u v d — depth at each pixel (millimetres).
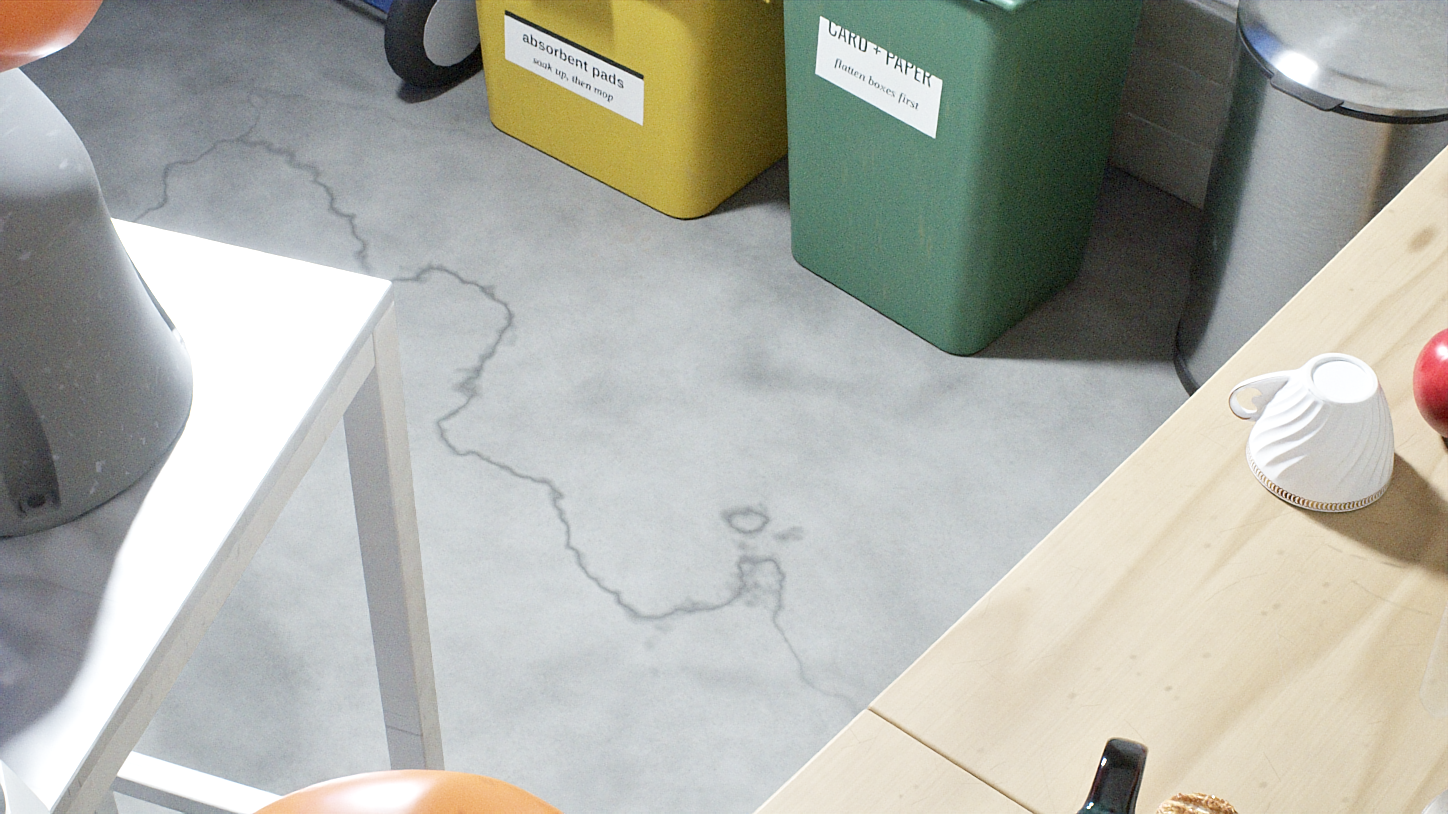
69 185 1315
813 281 2836
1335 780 1207
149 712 1326
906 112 2549
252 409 1454
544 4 2822
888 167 2632
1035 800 1196
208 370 1479
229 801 2004
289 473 1452
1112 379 2723
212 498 1397
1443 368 1351
